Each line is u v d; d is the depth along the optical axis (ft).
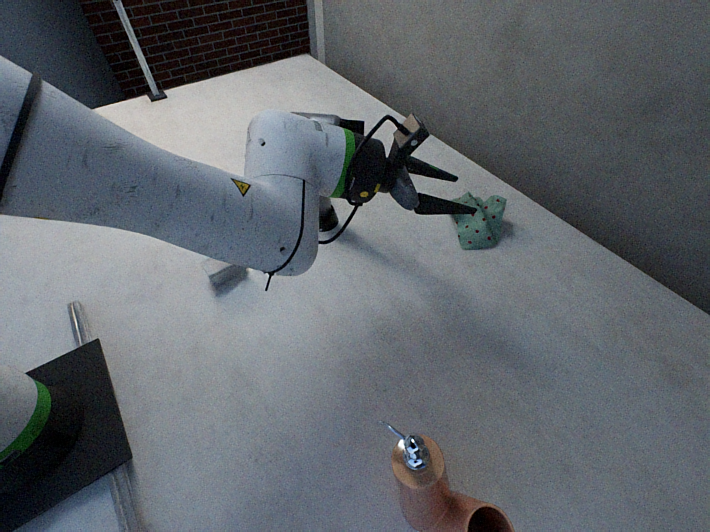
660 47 2.316
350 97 4.376
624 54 2.487
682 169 2.502
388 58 4.460
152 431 1.954
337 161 1.601
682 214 2.618
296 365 2.197
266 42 10.239
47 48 6.832
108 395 1.991
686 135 2.403
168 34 8.820
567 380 2.144
